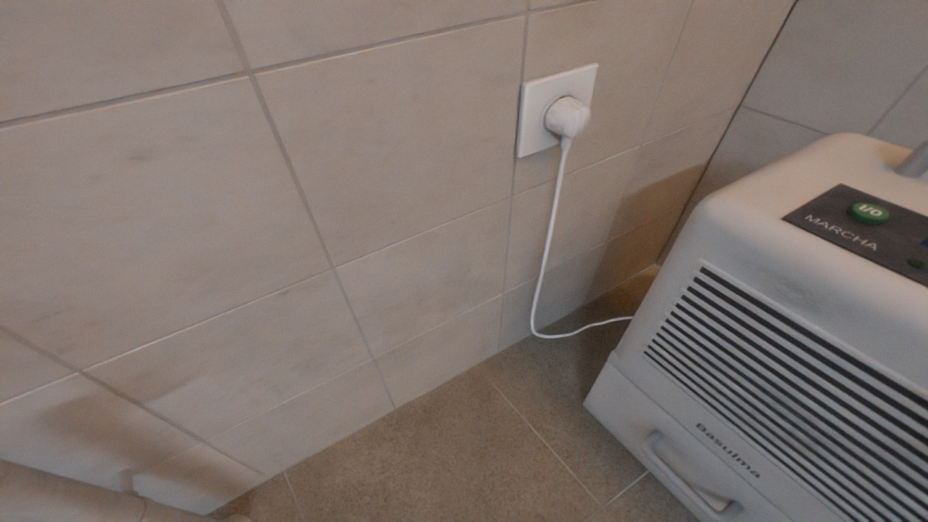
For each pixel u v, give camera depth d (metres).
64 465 0.378
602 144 0.487
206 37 0.222
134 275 0.291
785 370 0.325
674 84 0.482
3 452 0.333
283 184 0.305
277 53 0.245
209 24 0.219
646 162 0.572
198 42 0.221
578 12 0.340
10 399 0.306
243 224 0.309
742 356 0.351
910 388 0.258
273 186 0.301
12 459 0.342
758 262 0.301
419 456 0.627
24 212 0.232
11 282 0.252
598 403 0.615
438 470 0.612
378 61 0.280
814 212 0.295
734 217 0.307
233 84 0.243
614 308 0.816
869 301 0.257
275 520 0.572
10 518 0.387
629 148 0.526
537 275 0.628
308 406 0.534
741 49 0.507
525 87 0.356
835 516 0.359
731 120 0.633
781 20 0.511
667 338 0.417
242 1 0.220
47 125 0.212
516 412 0.672
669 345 0.423
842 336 0.279
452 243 0.462
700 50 0.464
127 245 0.274
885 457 0.294
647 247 0.801
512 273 0.582
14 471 0.287
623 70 0.418
